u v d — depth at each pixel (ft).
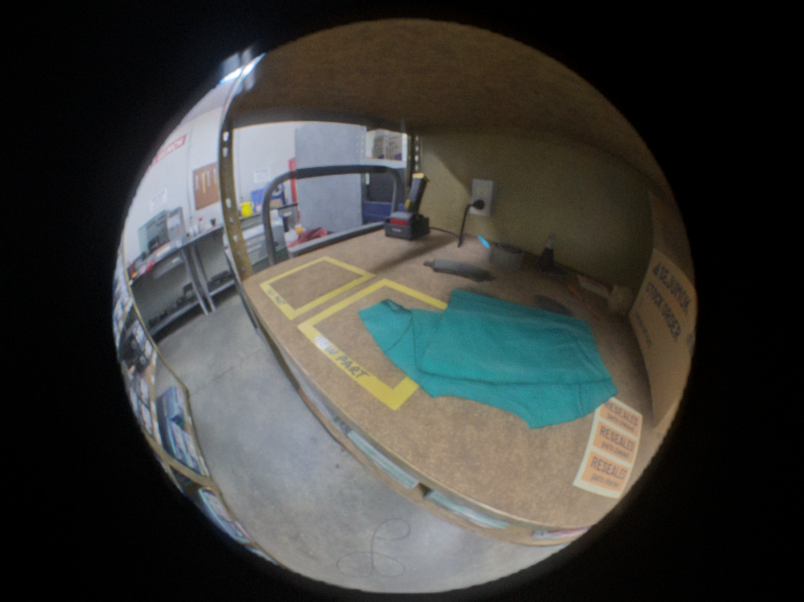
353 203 3.021
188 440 1.559
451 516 0.941
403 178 2.372
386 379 0.597
